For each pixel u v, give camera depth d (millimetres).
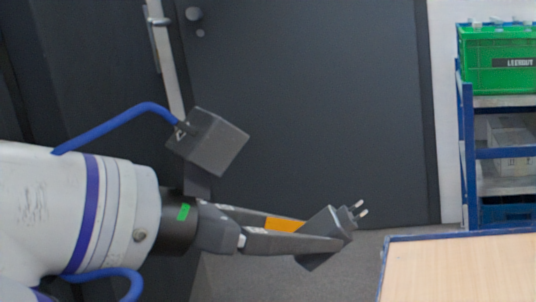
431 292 608
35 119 1019
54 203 424
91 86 1208
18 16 967
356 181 2796
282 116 2642
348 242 626
